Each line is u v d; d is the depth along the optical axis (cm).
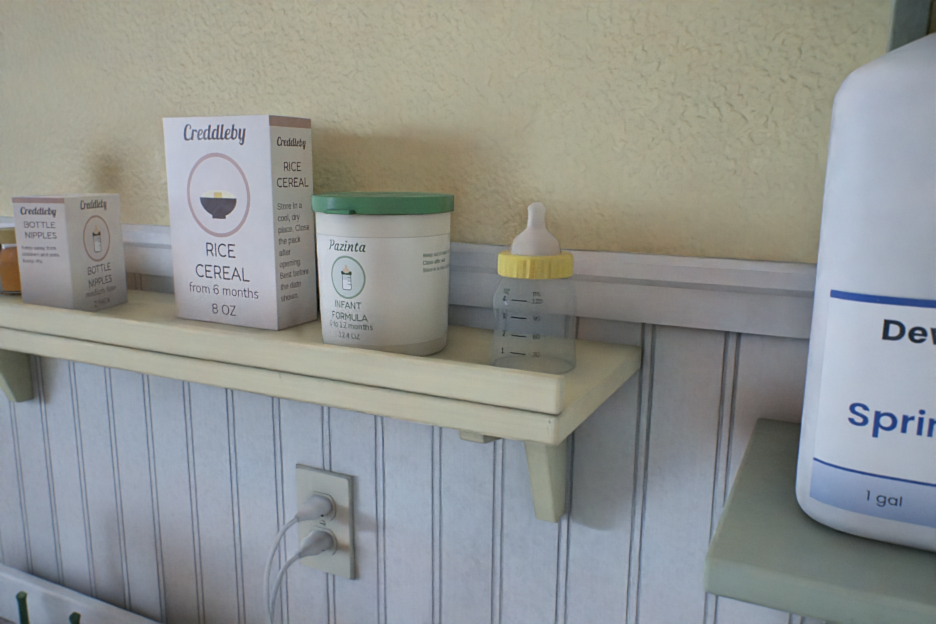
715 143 55.9
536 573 69.0
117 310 73.5
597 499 65.1
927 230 34.7
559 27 59.6
